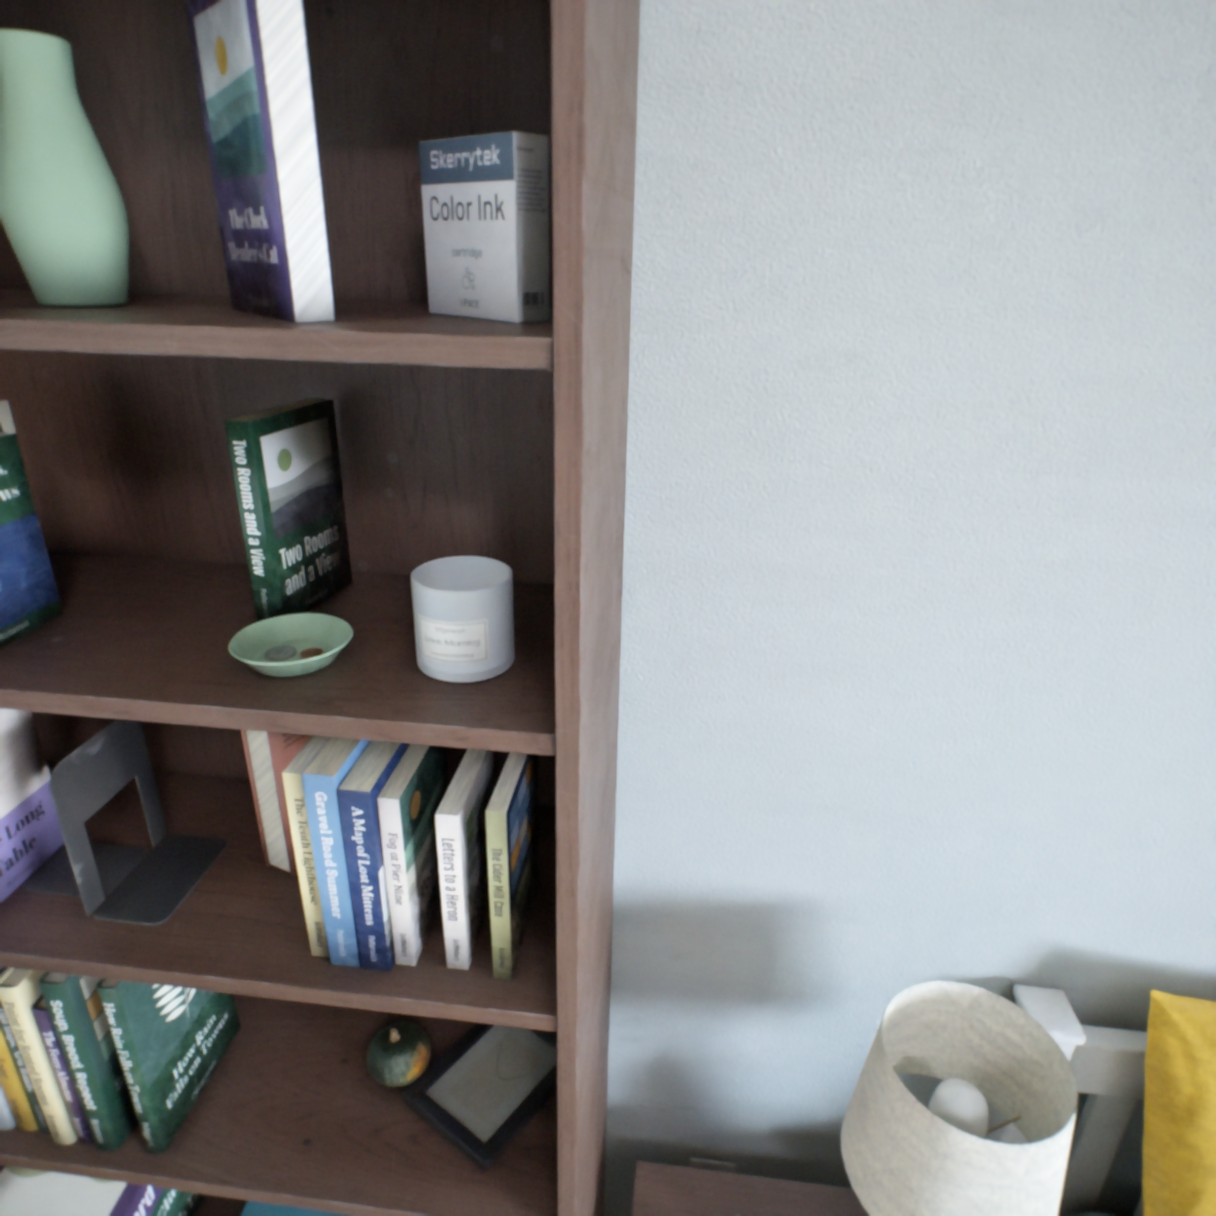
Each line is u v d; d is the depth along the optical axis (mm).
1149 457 760
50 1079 850
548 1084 946
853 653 872
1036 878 957
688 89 688
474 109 688
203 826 914
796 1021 1089
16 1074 867
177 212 748
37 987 823
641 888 1030
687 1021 1112
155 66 703
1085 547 800
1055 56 651
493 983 728
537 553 839
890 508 807
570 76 422
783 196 711
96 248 591
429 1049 968
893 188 699
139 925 781
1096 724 872
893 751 913
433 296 620
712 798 965
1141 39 640
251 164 525
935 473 788
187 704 614
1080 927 977
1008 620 838
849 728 908
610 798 875
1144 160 671
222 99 536
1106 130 666
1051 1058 821
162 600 789
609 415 627
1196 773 881
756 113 689
